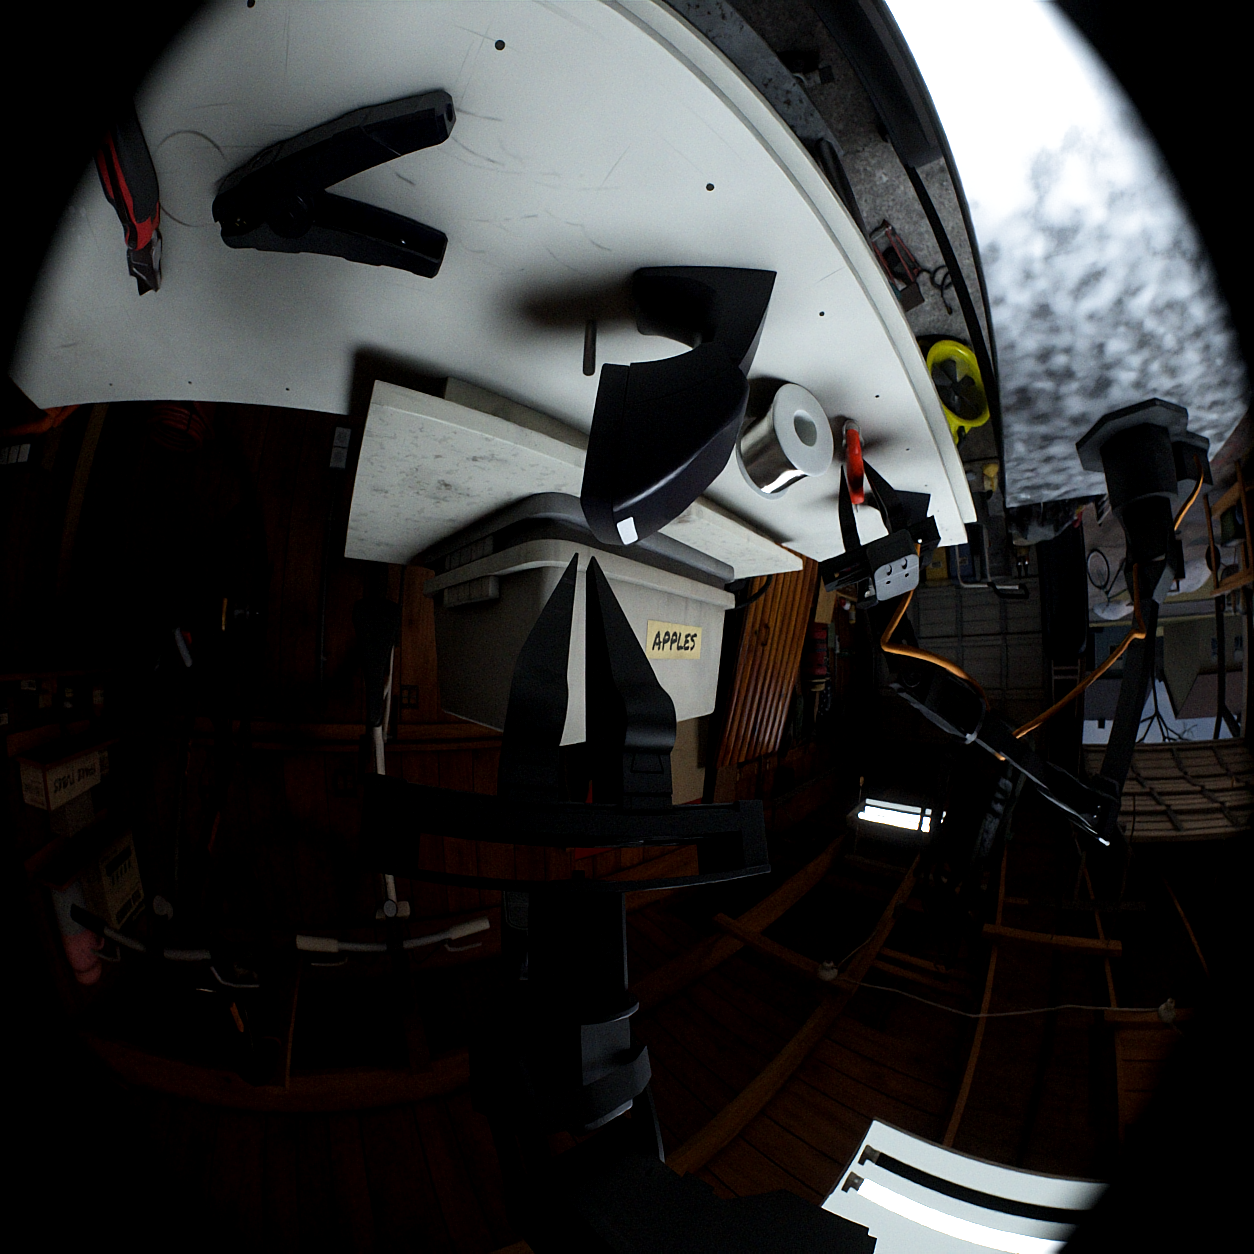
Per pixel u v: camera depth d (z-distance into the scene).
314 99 0.068
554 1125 0.072
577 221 0.181
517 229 0.182
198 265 0.104
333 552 1.534
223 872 0.655
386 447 0.310
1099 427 0.210
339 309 0.205
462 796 0.112
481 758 1.960
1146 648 0.177
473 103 0.104
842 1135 0.778
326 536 1.511
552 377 0.331
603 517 0.212
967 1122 0.961
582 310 0.254
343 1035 1.070
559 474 0.397
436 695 1.834
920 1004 1.967
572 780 2.129
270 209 0.093
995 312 0.185
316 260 0.158
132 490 0.788
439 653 0.679
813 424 0.321
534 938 0.125
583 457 0.387
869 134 0.608
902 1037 1.824
